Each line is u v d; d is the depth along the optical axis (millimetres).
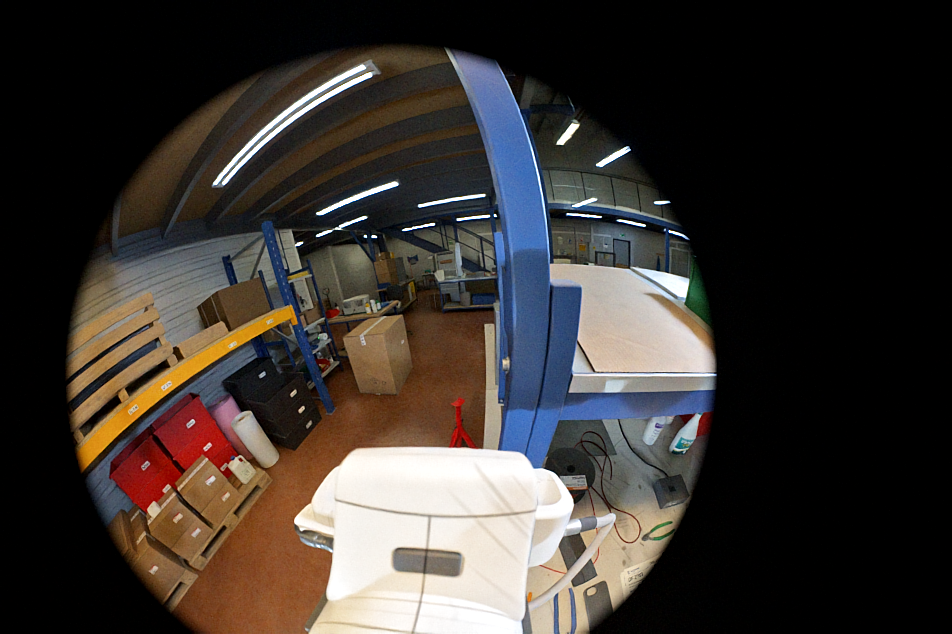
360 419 2440
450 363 3117
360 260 8188
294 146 1054
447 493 53
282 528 1347
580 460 494
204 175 979
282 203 2484
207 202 1433
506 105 79
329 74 474
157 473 1031
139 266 1102
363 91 692
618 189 3597
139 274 1126
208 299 1546
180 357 1194
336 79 436
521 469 51
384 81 615
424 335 4331
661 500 252
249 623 614
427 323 4984
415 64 458
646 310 253
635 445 480
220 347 1365
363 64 367
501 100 77
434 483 54
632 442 497
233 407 1958
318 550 1177
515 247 154
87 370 444
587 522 86
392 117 1096
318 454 2061
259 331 1704
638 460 428
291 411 2143
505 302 682
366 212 4001
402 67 488
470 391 2442
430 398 2505
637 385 152
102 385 579
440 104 915
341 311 4024
